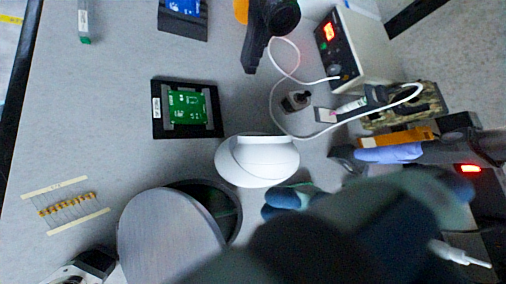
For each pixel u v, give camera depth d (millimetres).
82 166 177
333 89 349
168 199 124
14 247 146
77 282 129
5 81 728
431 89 262
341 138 344
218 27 295
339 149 299
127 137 200
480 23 372
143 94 219
